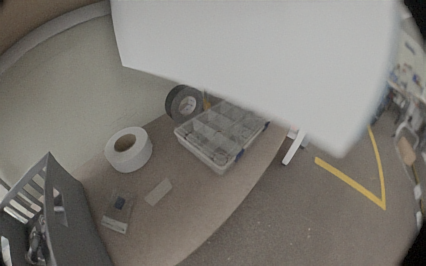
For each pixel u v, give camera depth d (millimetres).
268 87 91
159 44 159
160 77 520
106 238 197
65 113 290
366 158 476
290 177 525
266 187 508
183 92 429
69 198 185
